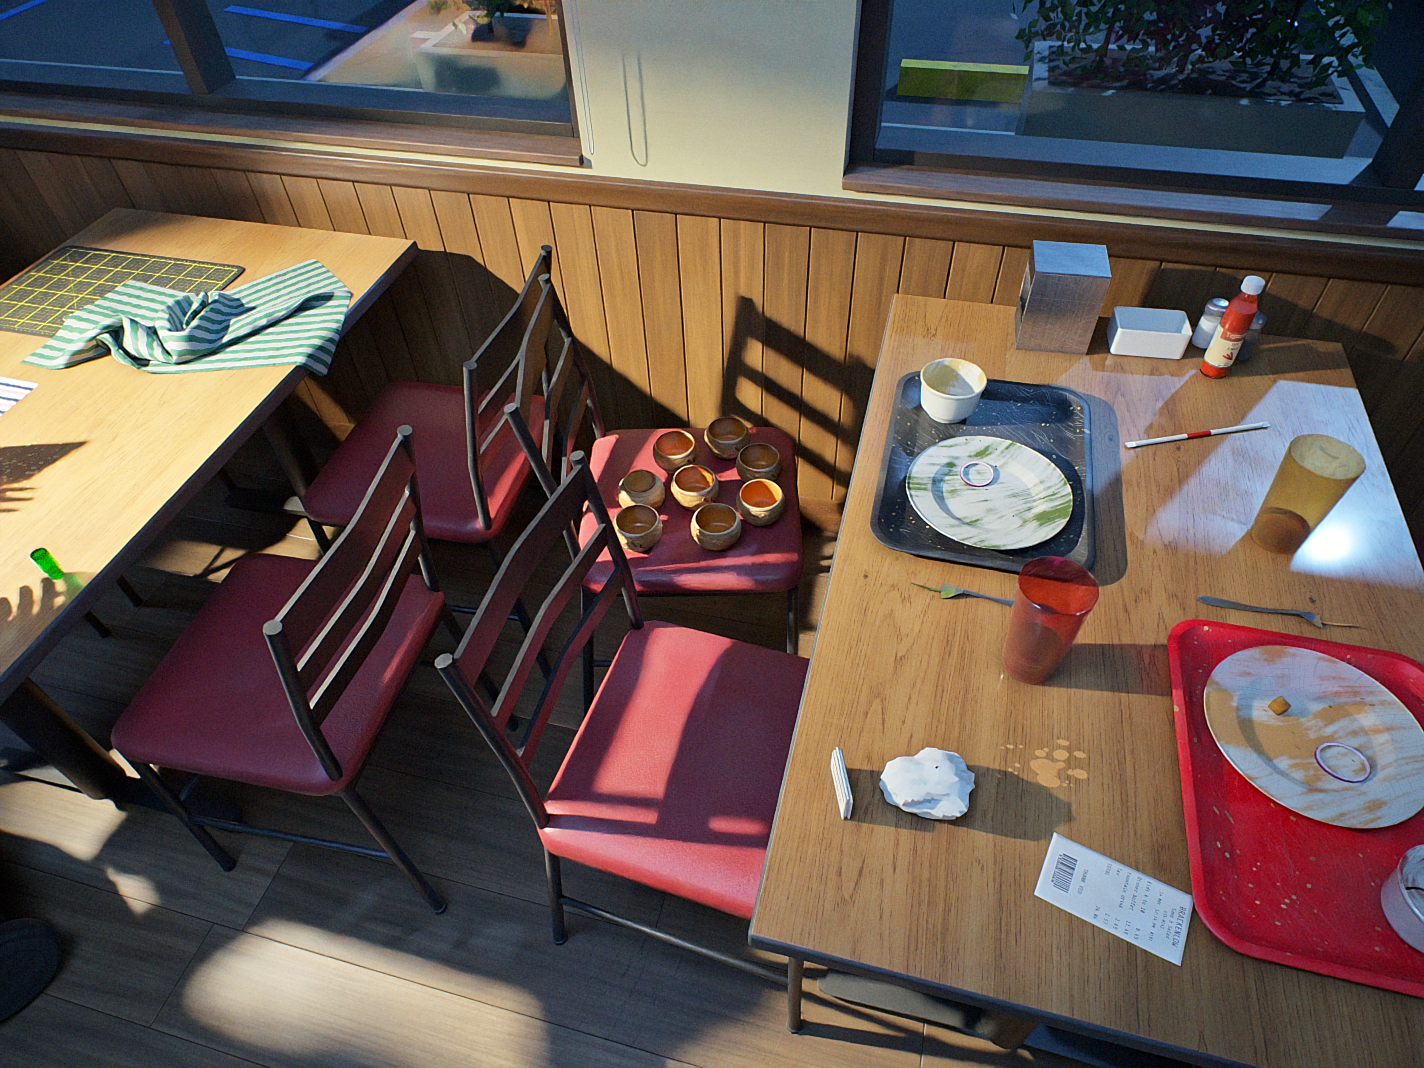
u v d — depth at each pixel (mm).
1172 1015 826
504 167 1772
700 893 1189
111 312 1708
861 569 1208
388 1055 1489
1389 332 1551
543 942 1604
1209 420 1391
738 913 1182
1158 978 848
